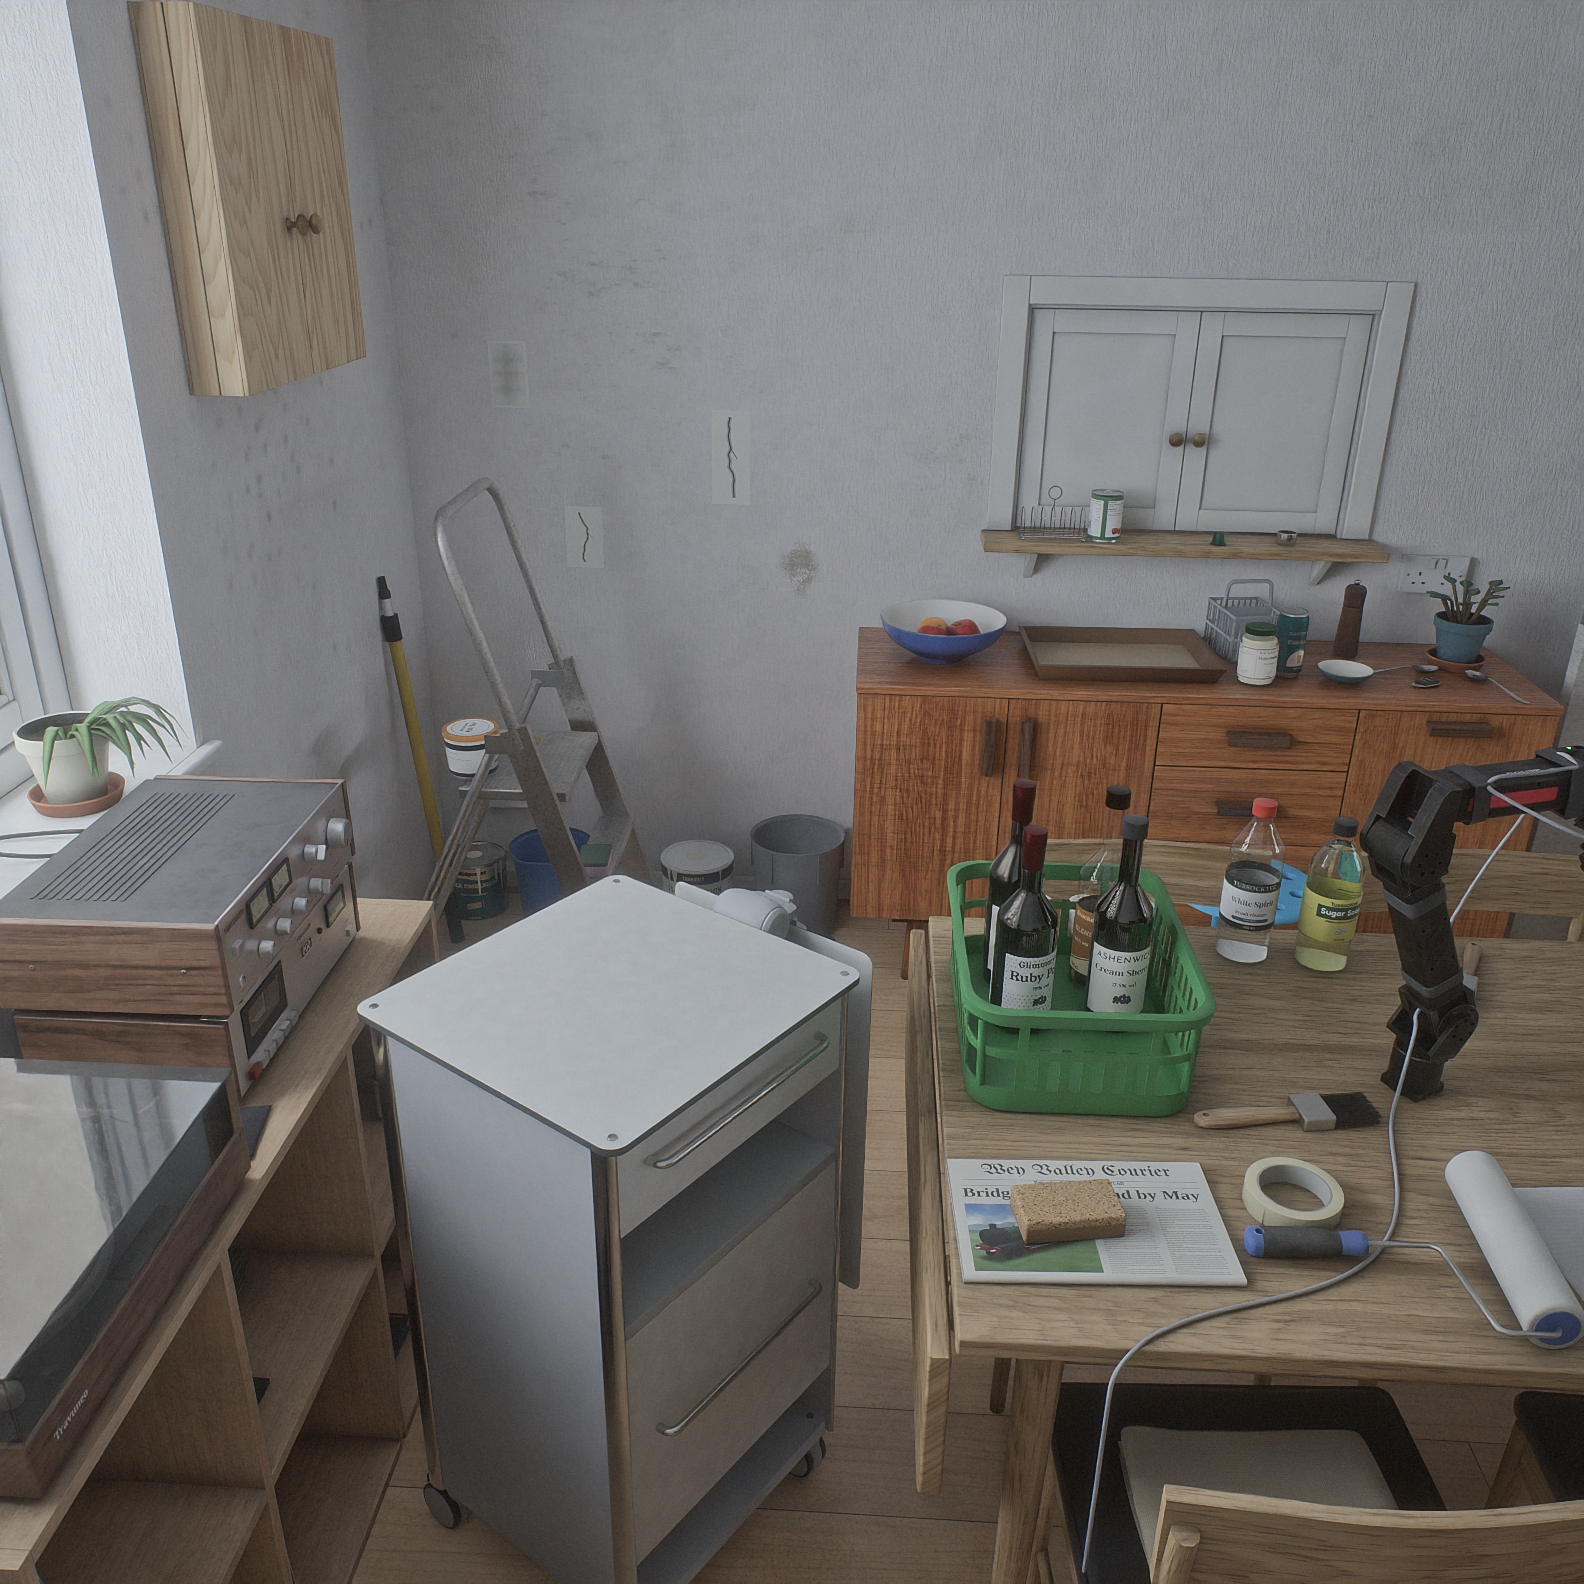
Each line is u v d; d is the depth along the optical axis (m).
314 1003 1.887
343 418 2.893
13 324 2.039
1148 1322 1.364
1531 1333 1.318
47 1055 1.646
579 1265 1.529
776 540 3.332
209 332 2.194
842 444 3.231
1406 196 2.951
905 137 2.961
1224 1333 1.352
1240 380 3.141
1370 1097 1.707
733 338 3.149
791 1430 2.004
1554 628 3.309
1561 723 3.184
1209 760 3.021
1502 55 2.836
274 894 1.718
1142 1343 1.335
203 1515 1.569
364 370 3.003
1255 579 3.174
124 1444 1.586
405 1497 2.025
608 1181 1.435
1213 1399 1.640
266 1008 1.779
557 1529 1.764
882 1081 2.978
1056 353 3.140
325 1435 2.123
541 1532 1.794
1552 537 3.223
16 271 2.009
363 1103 2.270
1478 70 2.849
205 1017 1.630
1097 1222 1.448
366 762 3.099
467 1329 1.742
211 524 2.328
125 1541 1.538
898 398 3.181
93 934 1.574
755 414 3.215
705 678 3.486
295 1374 1.756
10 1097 1.687
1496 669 3.149
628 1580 1.682
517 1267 1.615
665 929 1.816
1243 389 3.149
